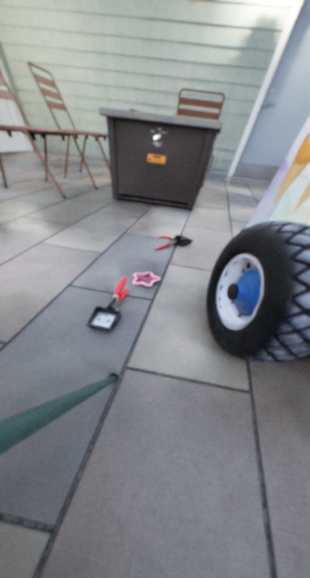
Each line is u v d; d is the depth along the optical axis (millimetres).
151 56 2354
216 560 269
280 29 2054
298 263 275
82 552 263
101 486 313
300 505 318
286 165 533
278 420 414
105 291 690
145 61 2397
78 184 1858
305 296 262
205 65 2341
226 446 370
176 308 653
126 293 676
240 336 382
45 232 1000
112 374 455
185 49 2270
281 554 278
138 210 1422
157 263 868
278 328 289
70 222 1131
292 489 332
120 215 1306
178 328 586
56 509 290
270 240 323
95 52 2410
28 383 424
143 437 369
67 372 451
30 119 3089
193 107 2651
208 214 1510
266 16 2009
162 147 1242
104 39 2315
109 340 530
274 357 327
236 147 2922
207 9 2036
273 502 318
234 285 444
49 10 2216
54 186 1720
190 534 284
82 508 293
